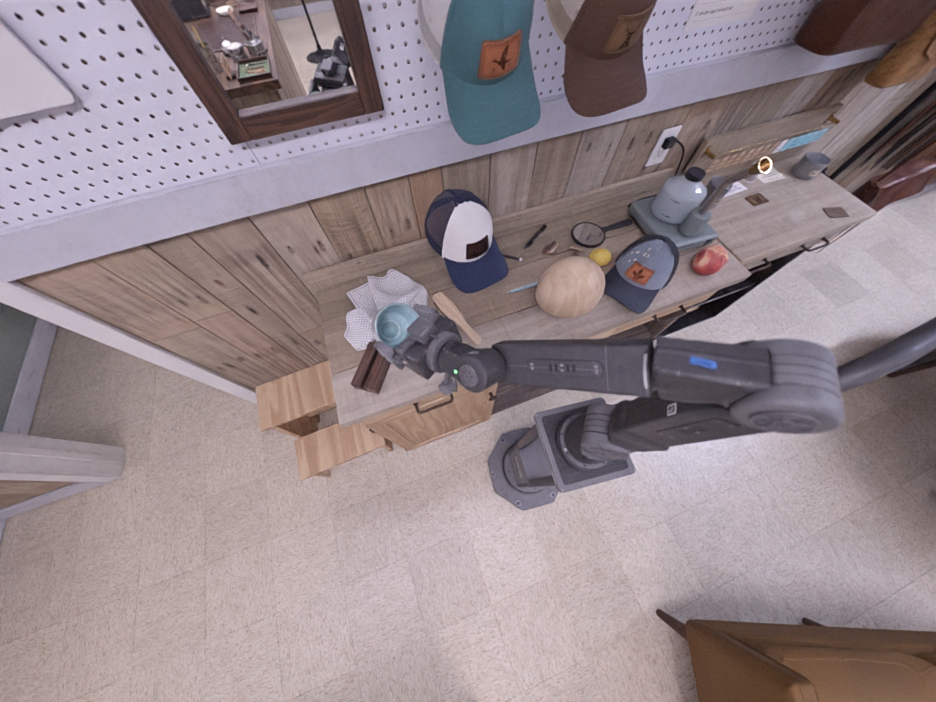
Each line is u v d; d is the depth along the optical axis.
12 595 1.330
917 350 0.367
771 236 1.018
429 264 0.968
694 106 0.870
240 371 1.170
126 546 1.409
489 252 0.766
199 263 0.740
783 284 1.993
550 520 1.423
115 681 1.199
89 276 0.670
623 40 0.459
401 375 0.802
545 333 0.848
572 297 0.744
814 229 1.029
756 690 0.800
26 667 1.220
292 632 1.260
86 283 0.680
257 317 0.963
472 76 0.446
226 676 1.202
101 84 0.443
